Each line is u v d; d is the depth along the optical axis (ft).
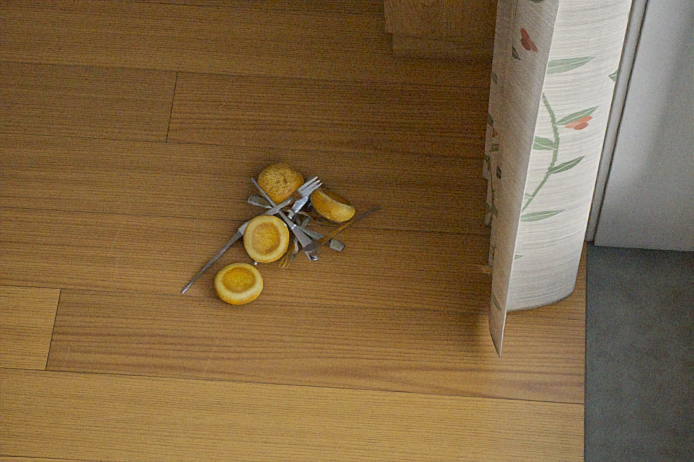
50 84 9.105
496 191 7.703
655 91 7.187
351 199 8.699
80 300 8.457
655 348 8.226
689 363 8.182
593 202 8.166
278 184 8.579
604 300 8.361
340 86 9.046
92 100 9.047
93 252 8.590
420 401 8.133
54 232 8.654
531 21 5.924
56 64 9.169
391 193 8.710
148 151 8.878
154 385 8.217
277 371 8.234
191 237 8.616
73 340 8.350
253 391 8.185
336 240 8.438
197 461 8.017
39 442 8.091
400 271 8.484
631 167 7.780
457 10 8.657
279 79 9.080
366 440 8.043
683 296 8.360
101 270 8.538
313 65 9.119
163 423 8.118
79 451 8.061
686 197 7.992
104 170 8.828
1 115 9.016
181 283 8.487
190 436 8.080
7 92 9.087
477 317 8.346
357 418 8.100
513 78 6.325
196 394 8.186
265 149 8.864
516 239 7.114
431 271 8.479
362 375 8.210
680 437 7.997
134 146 8.896
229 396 8.176
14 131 8.964
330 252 8.550
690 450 7.964
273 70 9.110
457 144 8.845
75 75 9.130
